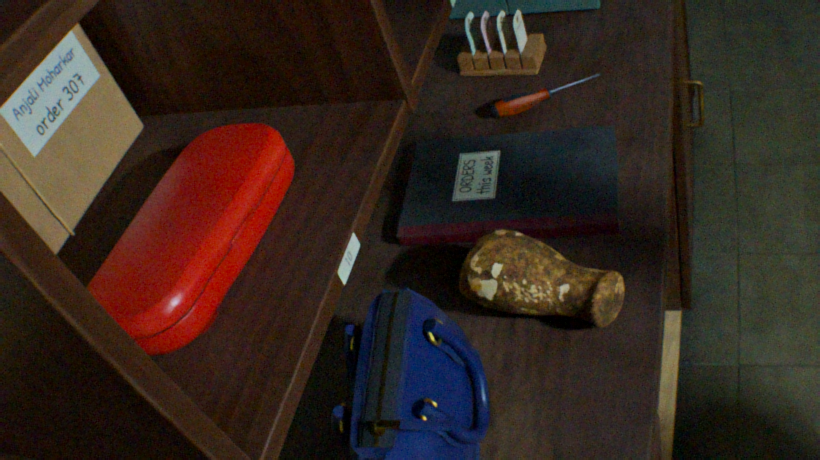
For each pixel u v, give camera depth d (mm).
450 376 687
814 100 2219
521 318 818
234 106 564
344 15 484
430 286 878
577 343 780
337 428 642
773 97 2269
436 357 680
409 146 1061
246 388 385
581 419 718
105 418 306
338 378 817
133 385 273
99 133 534
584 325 793
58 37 244
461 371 706
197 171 460
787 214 1947
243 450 359
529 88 1092
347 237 445
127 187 529
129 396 281
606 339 775
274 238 458
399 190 1003
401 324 673
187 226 426
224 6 496
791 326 1717
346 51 506
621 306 786
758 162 2099
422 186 972
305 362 395
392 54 501
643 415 705
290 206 475
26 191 470
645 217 877
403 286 887
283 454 764
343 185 478
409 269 904
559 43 1154
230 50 524
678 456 1566
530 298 772
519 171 951
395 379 635
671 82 1036
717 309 1800
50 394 300
